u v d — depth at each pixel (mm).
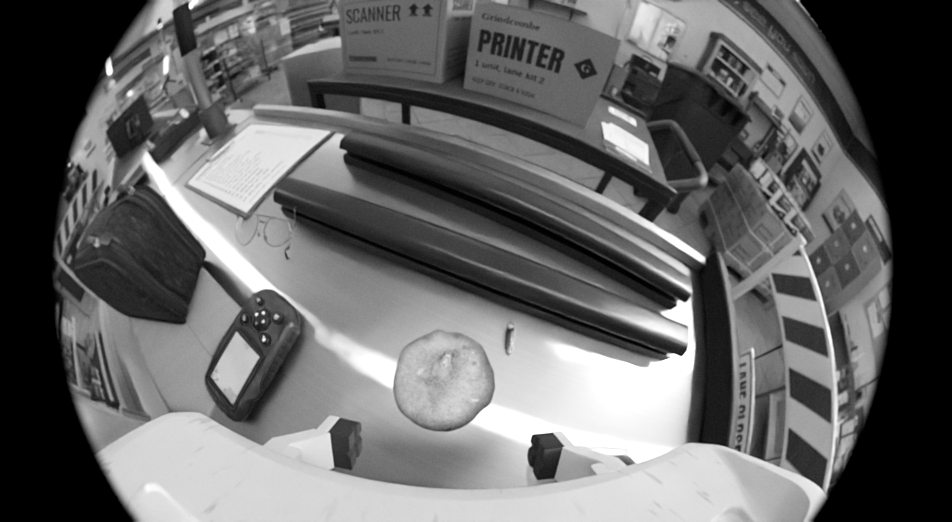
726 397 182
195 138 404
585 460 76
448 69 462
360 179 324
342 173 327
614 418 206
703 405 213
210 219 257
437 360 208
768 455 575
